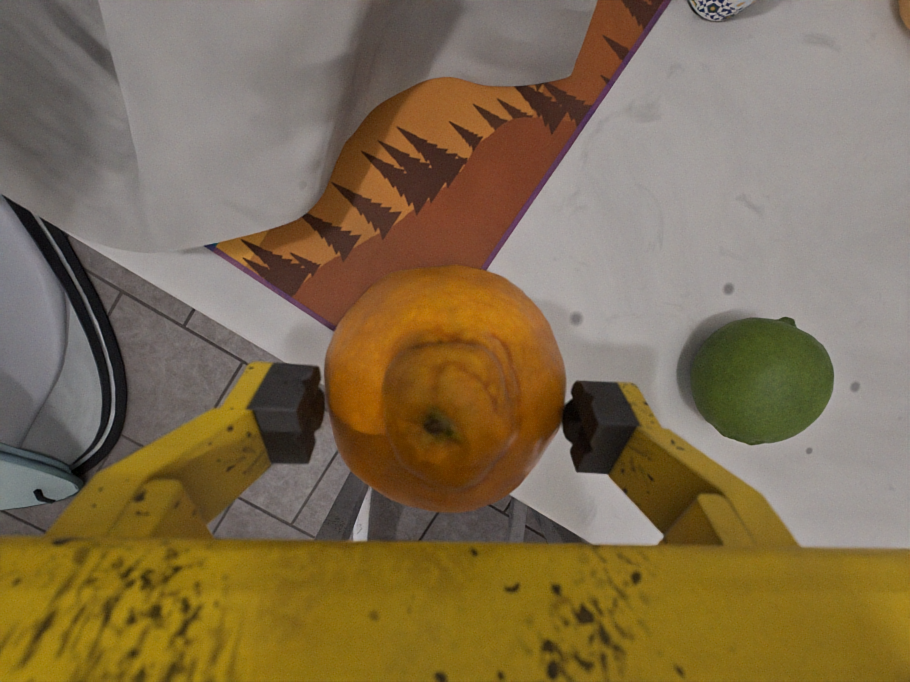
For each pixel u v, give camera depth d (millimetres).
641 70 219
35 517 937
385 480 86
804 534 264
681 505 78
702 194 231
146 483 59
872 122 234
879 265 245
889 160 238
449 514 1023
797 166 233
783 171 233
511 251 225
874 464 262
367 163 211
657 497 83
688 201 230
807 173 234
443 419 66
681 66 221
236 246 211
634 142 224
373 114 209
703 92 224
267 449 83
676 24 218
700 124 226
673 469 77
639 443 83
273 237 212
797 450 256
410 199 215
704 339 241
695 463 75
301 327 221
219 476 74
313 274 216
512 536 896
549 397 89
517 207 221
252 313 218
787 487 258
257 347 933
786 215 236
